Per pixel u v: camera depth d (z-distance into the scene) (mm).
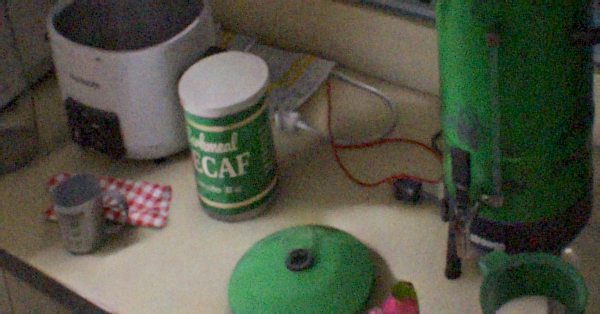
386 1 1828
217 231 1613
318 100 1846
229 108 1541
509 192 1287
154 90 1695
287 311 1410
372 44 1850
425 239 1529
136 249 1608
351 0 1866
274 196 1646
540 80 1223
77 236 1604
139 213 1656
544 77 1223
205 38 1734
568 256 1455
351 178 1661
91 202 1591
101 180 1738
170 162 1770
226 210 1615
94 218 1603
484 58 1228
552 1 1188
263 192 1620
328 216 1601
